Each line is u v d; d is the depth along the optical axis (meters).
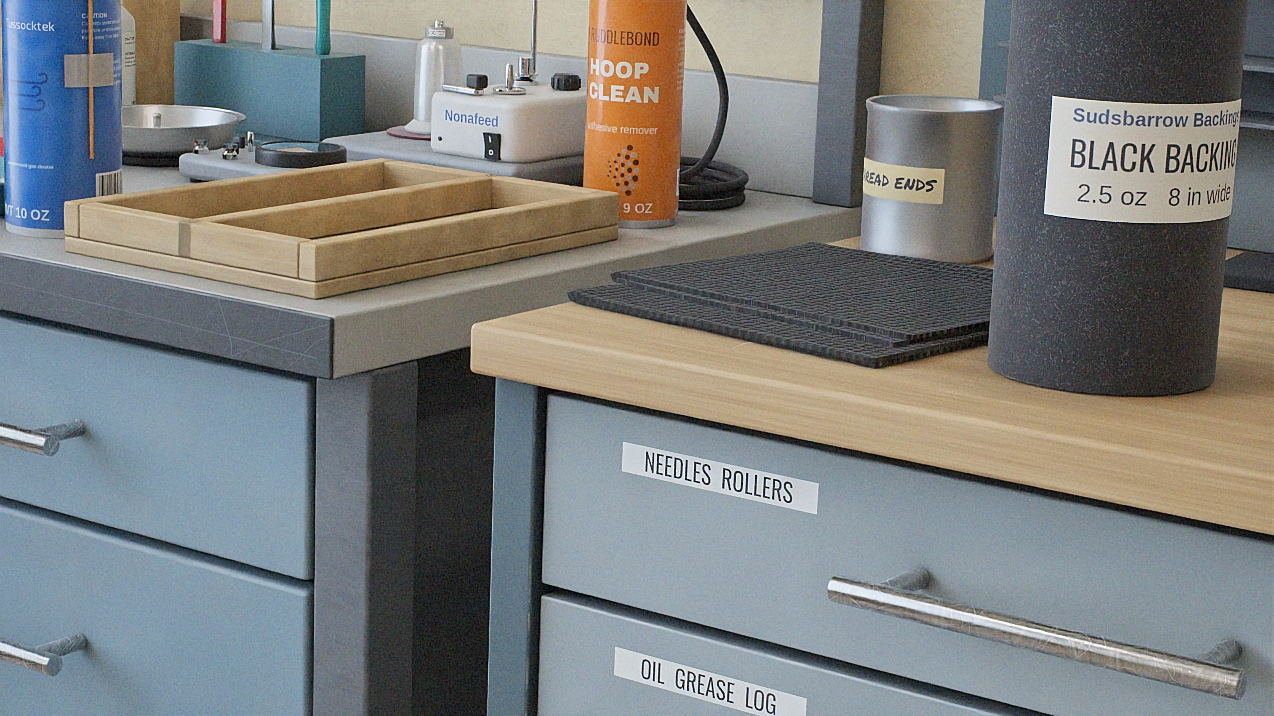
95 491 1.380
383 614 1.288
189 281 1.293
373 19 1.870
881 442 1.048
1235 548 0.984
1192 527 0.994
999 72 1.527
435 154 1.632
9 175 1.404
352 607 1.283
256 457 1.303
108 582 1.386
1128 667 0.971
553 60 1.751
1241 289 1.328
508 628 1.203
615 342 1.138
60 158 1.390
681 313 1.184
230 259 1.287
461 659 1.412
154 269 1.322
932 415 1.032
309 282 1.258
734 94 1.668
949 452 1.029
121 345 1.350
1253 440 1.002
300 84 1.776
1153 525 1.003
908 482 1.066
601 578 1.172
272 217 1.347
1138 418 1.031
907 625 1.078
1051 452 1.002
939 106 1.415
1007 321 1.092
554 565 1.187
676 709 1.158
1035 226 1.071
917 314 1.178
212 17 1.945
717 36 1.695
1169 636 1.006
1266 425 1.028
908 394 1.058
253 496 1.309
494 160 1.608
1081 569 1.025
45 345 1.385
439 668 1.397
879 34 1.609
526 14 1.786
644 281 1.242
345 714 1.297
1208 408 1.054
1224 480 0.961
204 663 1.351
